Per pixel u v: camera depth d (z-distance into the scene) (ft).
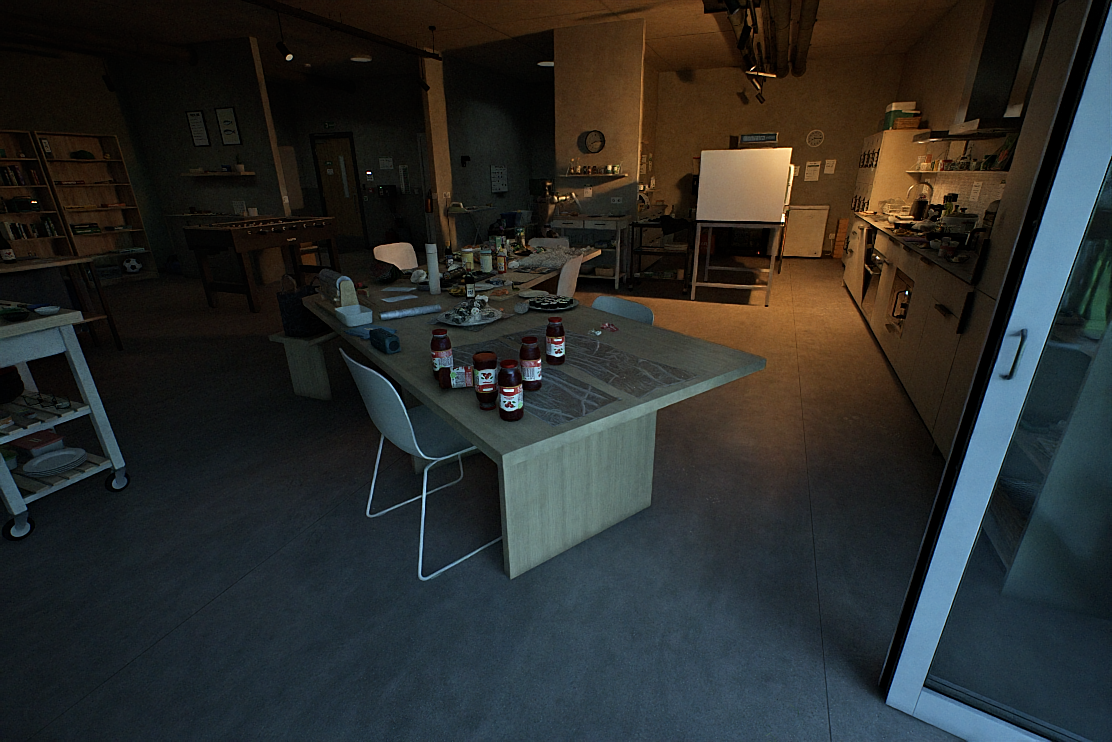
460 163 26.425
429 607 5.835
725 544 6.757
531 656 5.228
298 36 20.785
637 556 6.567
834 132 27.306
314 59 24.948
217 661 5.218
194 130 23.452
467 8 17.559
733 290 21.027
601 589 6.055
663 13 18.397
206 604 5.915
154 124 24.312
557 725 4.572
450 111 25.084
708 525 7.123
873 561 6.431
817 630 5.480
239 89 21.777
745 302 19.096
